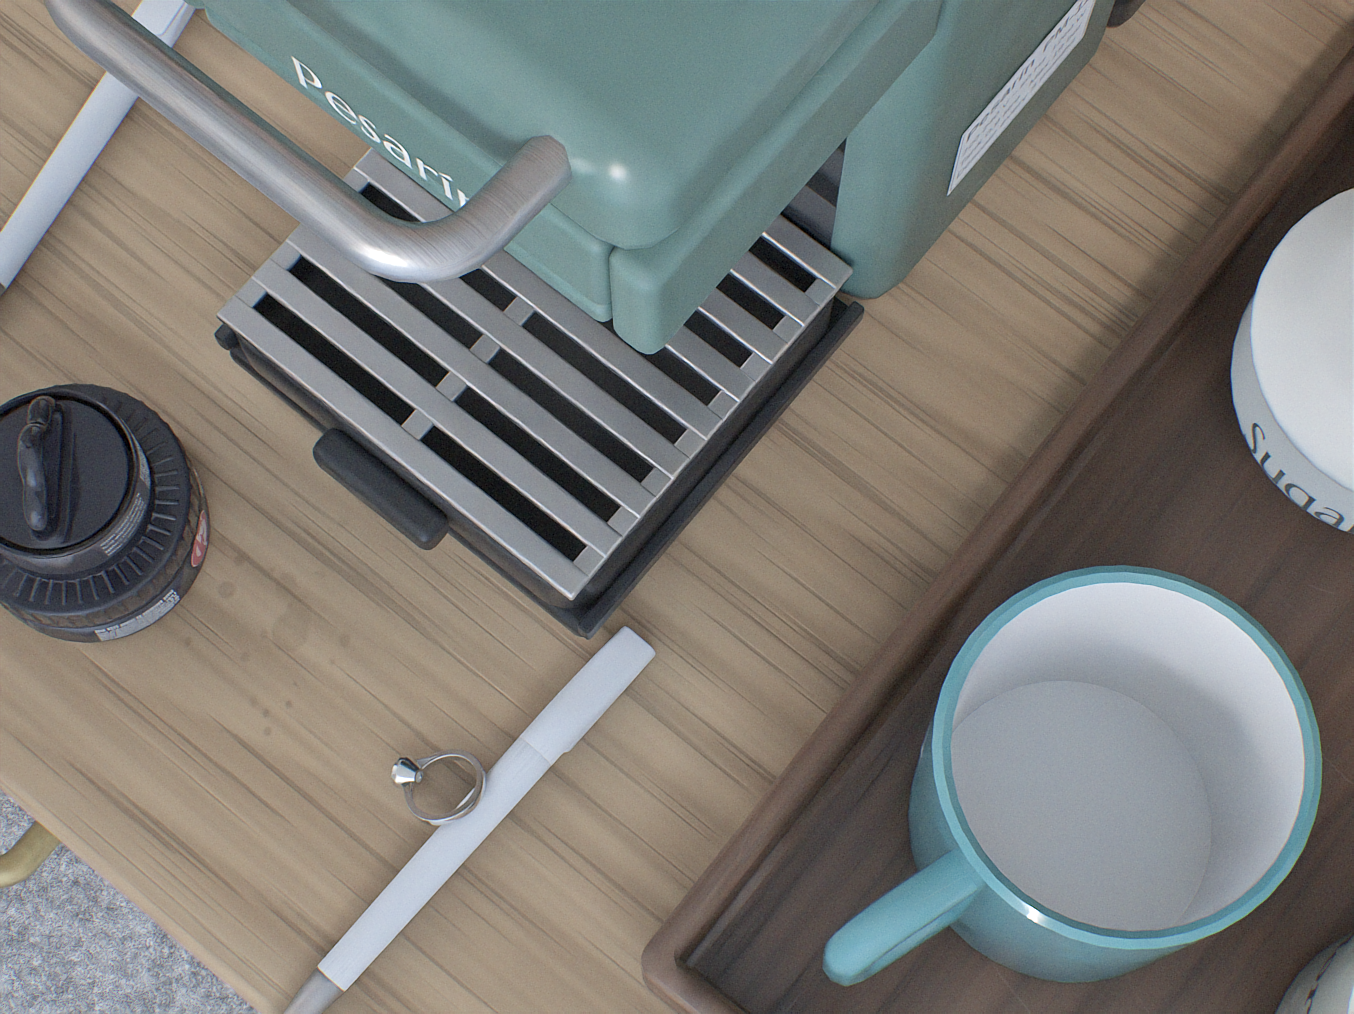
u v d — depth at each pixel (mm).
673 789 652
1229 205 667
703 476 652
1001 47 582
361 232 424
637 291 469
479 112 442
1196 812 637
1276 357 612
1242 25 716
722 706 658
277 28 491
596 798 651
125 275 693
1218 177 702
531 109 435
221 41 714
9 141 705
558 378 637
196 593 667
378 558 670
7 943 1533
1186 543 665
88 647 663
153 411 648
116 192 700
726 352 667
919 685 654
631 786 652
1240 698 587
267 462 678
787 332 641
